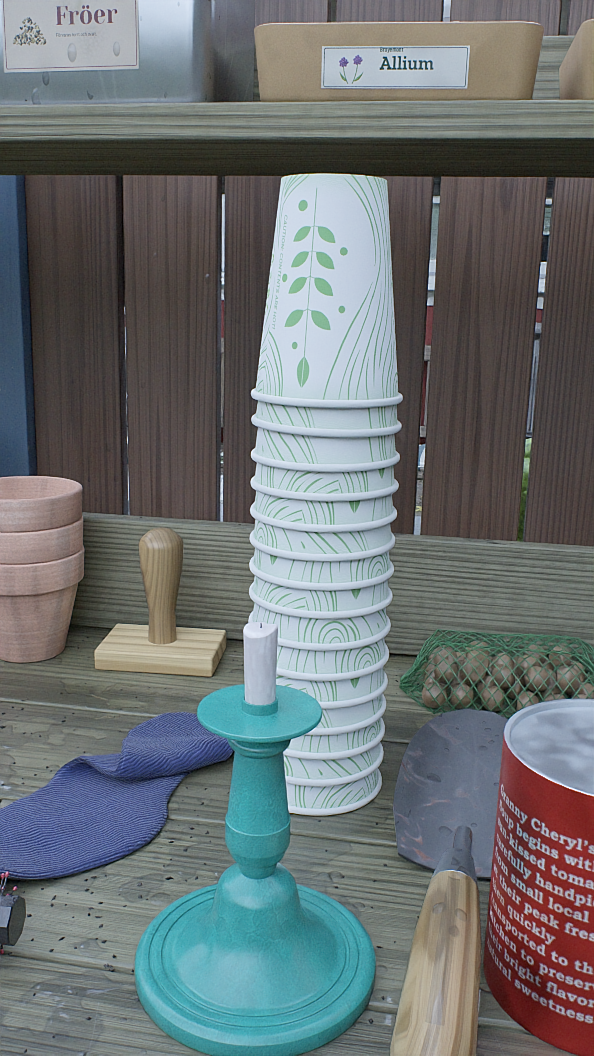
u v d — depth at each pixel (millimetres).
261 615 508
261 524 497
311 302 454
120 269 882
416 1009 338
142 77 540
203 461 905
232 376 880
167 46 533
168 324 879
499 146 517
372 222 453
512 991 371
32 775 550
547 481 852
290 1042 351
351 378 459
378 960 405
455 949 362
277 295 466
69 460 929
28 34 547
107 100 548
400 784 507
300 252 453
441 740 563
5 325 891
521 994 367
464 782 530
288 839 379
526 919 360
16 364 899
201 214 849
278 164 617
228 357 876
